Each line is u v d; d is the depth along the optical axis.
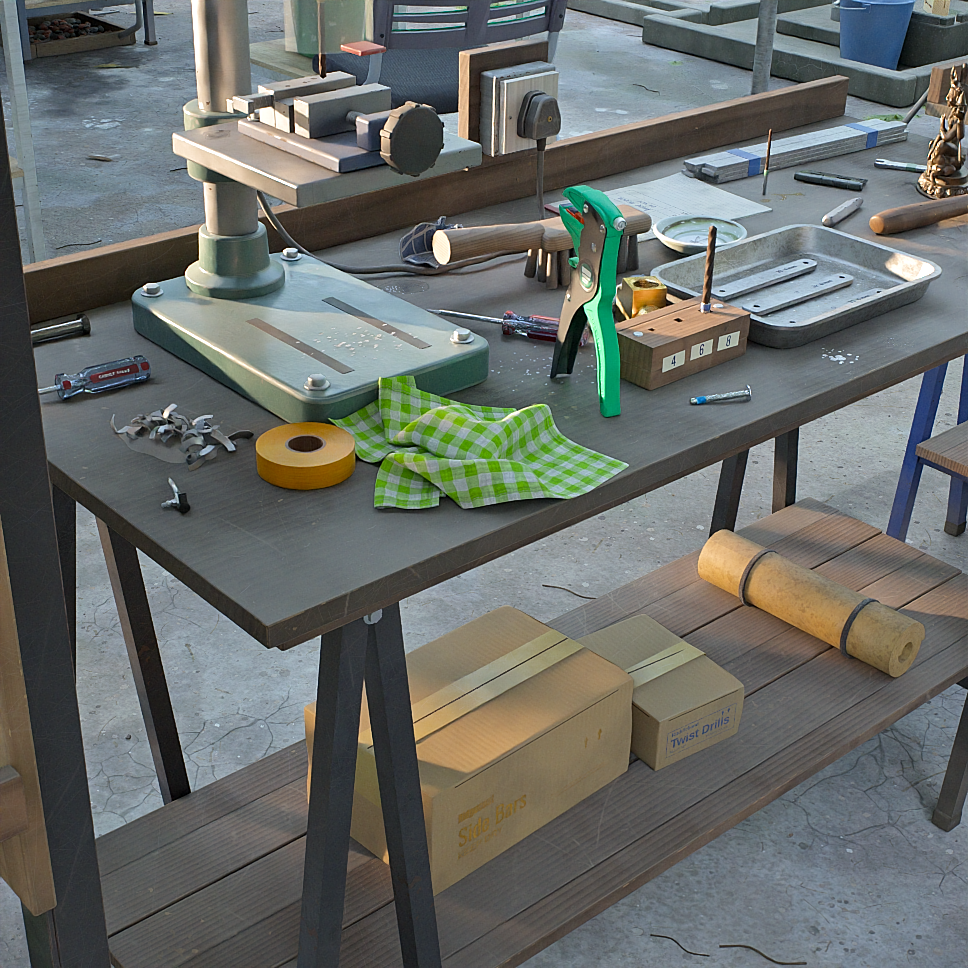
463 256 1.457
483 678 1.687
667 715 1.737
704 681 1.797
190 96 5.184
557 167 1.785
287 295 1.401
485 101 1.636
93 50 5.718
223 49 1.307
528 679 1.689
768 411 1.291
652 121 1.875
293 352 1.290
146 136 4.764
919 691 1.907
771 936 1.875
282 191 1.160
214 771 2.124
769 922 1.892
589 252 1.237
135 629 1.580
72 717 0.704
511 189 1.750
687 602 2.072
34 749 0.697
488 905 1.569
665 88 5.420
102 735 2.187
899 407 3.189
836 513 2.294
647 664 1.822
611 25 6.286
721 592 2.096
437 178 1.671
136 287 1.473
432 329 1.340
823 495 2.851
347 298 1.398
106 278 1.448
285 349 1.295
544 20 3.583
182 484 1.158
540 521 1.140
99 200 4.223
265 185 1.175
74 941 0.757
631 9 6.274
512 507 1.139
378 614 1.146
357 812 1.627
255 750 2.166
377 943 1.520
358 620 1.143
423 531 1.105
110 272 1.448
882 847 2.018
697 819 1.691
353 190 1.179
